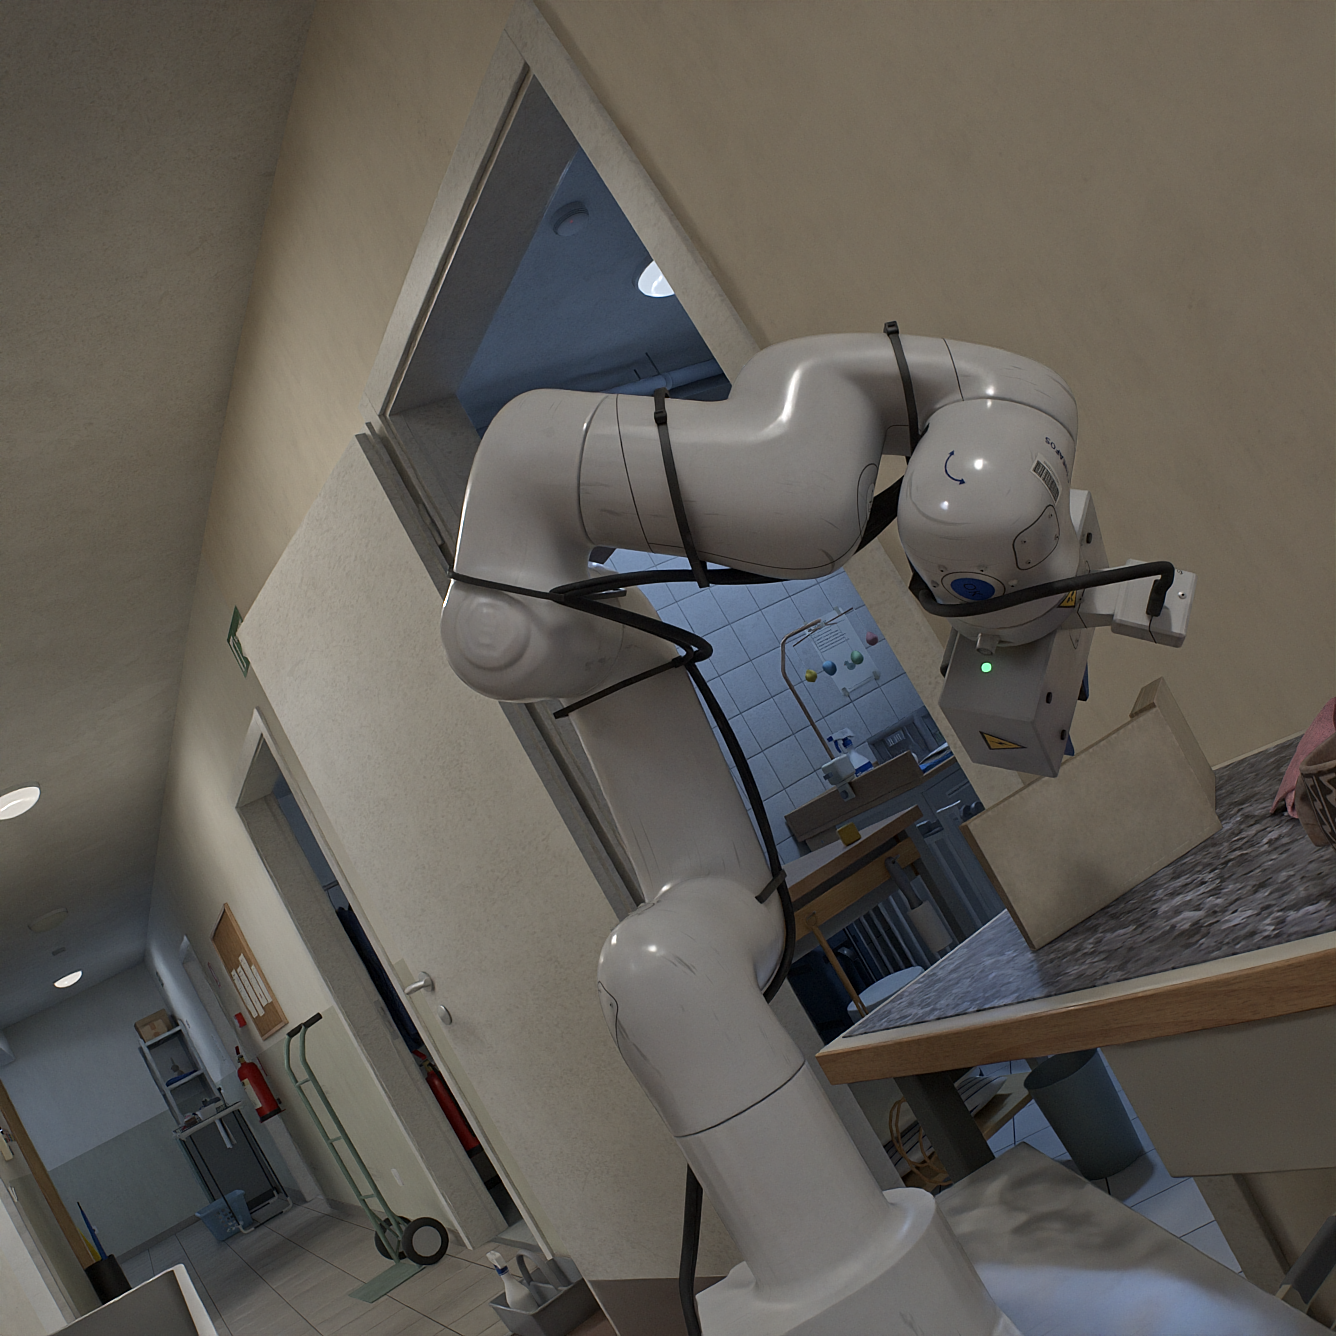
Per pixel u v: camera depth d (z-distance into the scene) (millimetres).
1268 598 1028
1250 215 908
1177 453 1049
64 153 1957
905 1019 872
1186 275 975
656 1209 2405
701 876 687
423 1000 3703
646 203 1473
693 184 1413
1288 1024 574
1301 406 937
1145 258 999
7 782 4800
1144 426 1066
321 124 2105
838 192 1244
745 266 1399
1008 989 791
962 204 1128
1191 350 999
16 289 2210
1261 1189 1270
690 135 1383
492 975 2569
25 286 2218
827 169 1243
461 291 2029
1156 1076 662
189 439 3142
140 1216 11040
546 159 1785
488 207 1828
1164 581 536
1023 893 849
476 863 2469
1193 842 861
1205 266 958
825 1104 592
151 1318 1543
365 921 3846
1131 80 940
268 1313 5284
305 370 2576
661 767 710
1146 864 857
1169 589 569
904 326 1246
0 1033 10642
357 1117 5469
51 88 1804
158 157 2106
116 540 3431
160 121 2023
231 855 5402
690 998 574
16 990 9513
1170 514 1079
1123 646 1177
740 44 1265
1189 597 565
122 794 5923
